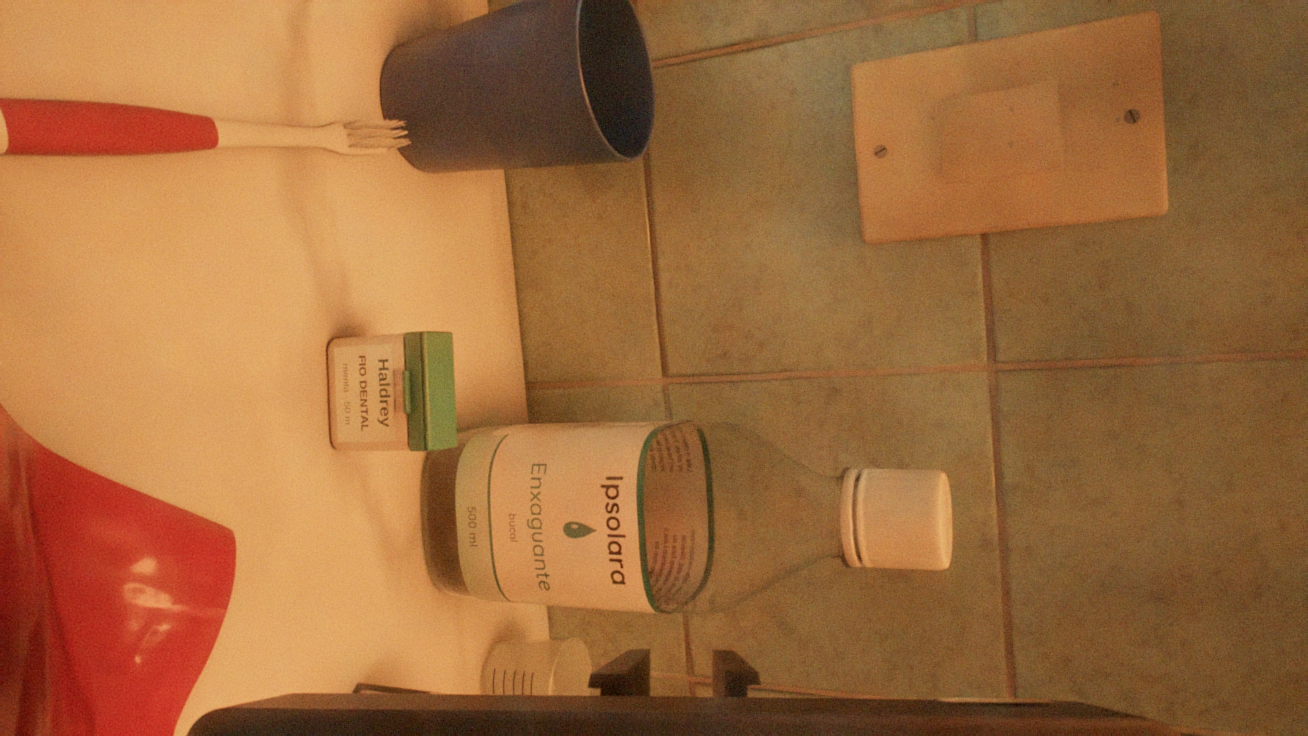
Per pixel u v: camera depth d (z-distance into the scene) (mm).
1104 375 379
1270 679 367
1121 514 382
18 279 254
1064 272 382
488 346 460
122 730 268
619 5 393
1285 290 351
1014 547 401
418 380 339
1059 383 387
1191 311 365
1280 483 358
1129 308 373
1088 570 390
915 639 423
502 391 470
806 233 424
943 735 91
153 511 283
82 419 268
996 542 404
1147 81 355
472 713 94
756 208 432
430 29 429
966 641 414
